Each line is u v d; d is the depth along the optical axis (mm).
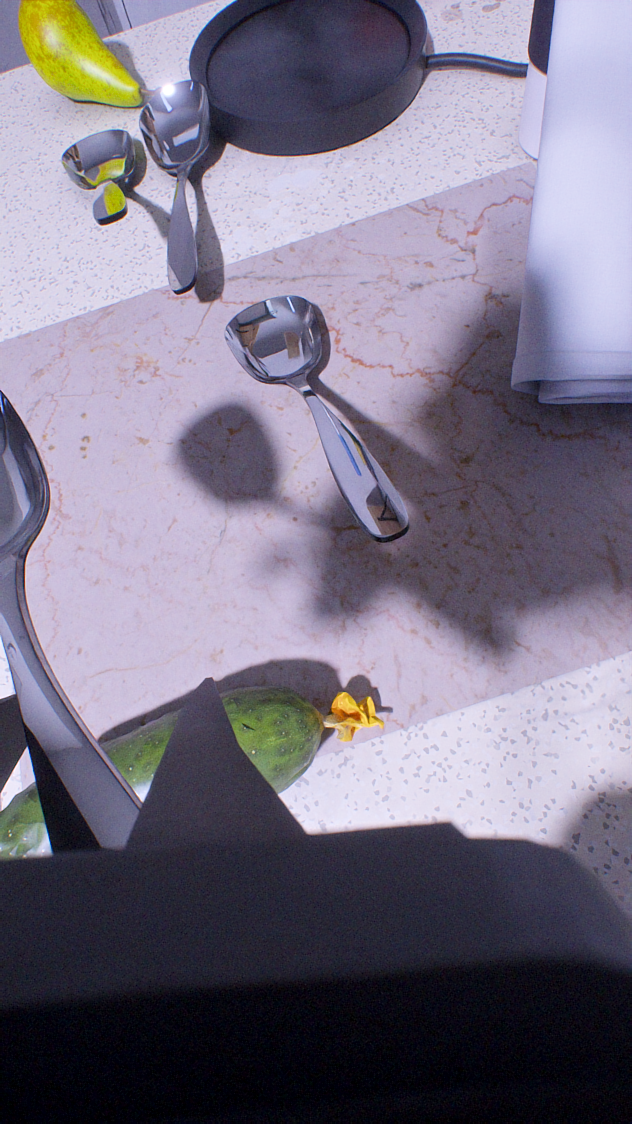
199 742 61
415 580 226
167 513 253
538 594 218
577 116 184
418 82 334
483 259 284
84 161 350
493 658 211
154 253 318
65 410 282
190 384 278
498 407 251
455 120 327
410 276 286
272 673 220
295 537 240
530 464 239
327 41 345
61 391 287
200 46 353
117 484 262
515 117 322
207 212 325
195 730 65
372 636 220
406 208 304
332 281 291
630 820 188
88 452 271
